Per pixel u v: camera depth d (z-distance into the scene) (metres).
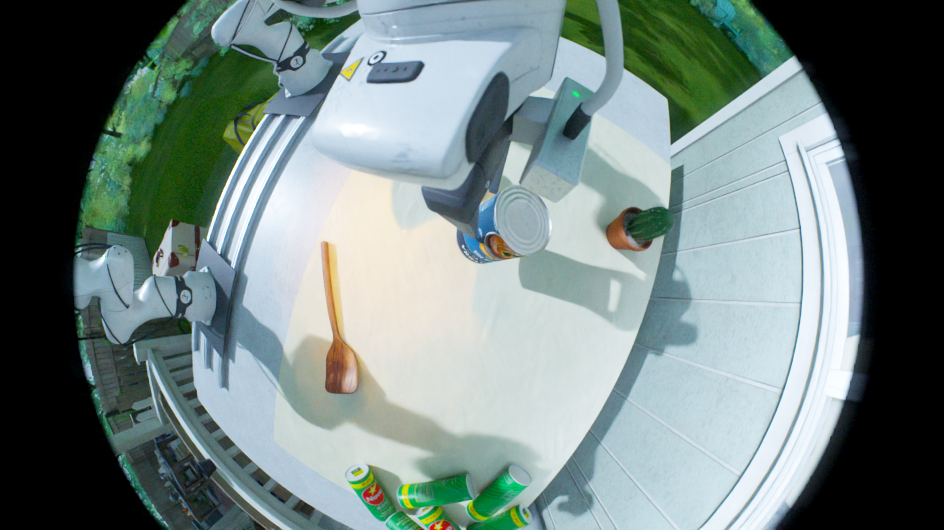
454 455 0.405
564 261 0.421
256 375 0.408
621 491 0.391
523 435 0.408
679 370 0.462
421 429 0.407
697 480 0.202
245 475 0.388
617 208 0.426
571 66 0.444
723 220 0.424
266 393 0.407
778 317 0.178
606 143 0.432
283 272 0.419
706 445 0.244
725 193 0.415
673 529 0.151
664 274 0.689
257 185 0.427
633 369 0.668
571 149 0.093
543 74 0.067
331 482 0.398
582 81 0.442
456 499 0.335
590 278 0.420
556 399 0.411
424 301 0.417
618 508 0.350
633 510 0.302
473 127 0.053
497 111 0.064
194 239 0.603
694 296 0.505
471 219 0.183
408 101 0.050
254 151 0.432
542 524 0.549
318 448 0.402
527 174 0.101
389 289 0.418
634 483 0.373
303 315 0.415
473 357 0.414
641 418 0.513
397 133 0.052
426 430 0.407
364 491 0.337
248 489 0.333
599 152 0.431
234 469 0.369
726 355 0.315
